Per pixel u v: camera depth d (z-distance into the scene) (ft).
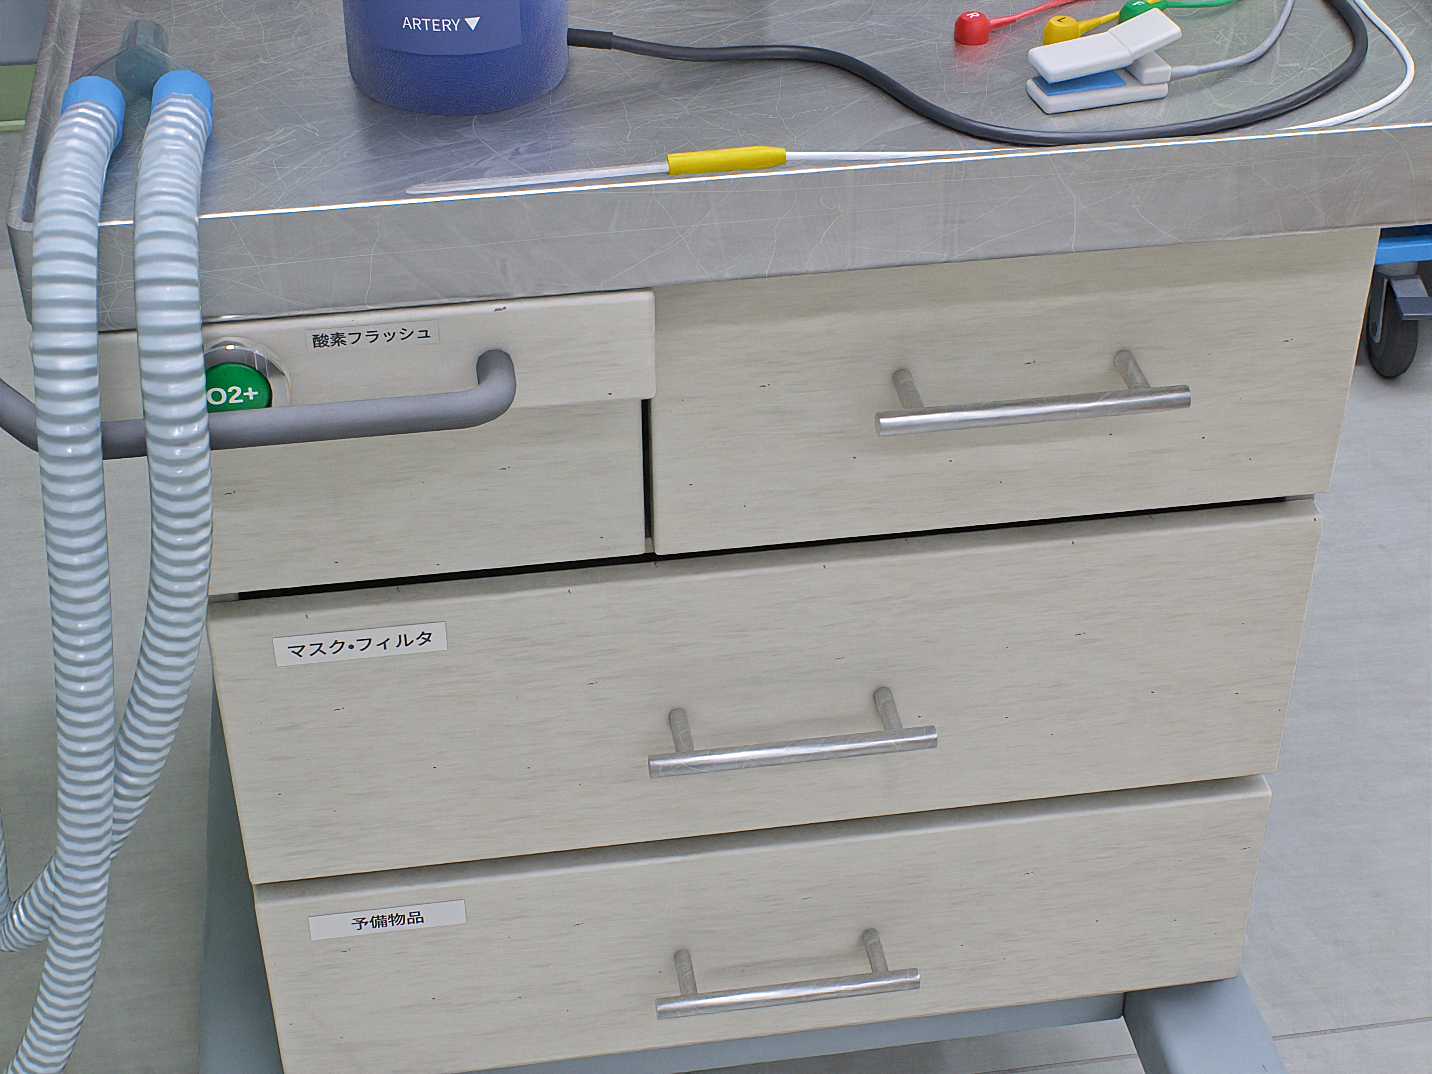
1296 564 3.955
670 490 3.658
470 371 3.201
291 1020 4.240
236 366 3.109
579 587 3.750
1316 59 3.466
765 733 3.998
